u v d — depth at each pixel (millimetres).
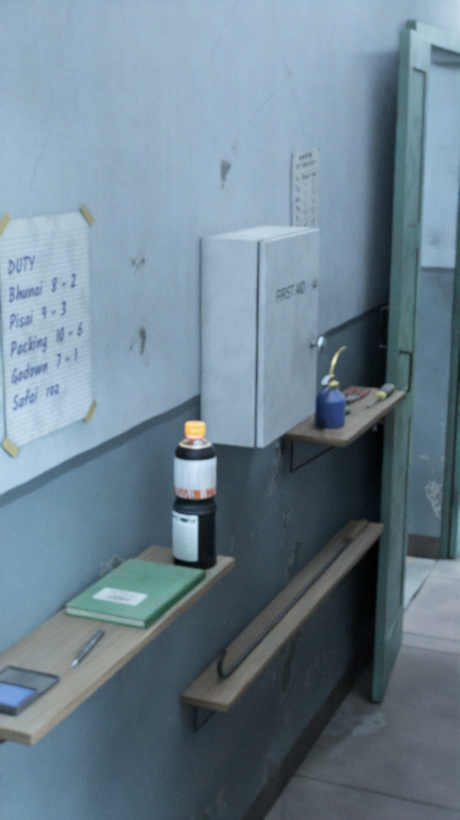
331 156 3051
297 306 2475
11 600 1790
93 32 1850
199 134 2264
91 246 1914
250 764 2932
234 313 2324
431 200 4659
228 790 2798
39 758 1920
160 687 2356
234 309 2322
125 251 2027
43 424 1821
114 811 2210
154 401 2197
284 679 3124
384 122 3499
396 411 3501
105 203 1943
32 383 1779
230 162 2423
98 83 1881
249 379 2343
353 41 3132
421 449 4901
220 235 2368
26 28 1672
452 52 4193
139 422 2147
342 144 3130
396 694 3779
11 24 1636
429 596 4586
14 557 1786
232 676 2537
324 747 3449
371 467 3760
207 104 2285
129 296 2058
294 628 2789
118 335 2034
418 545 5000
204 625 2546
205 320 2352
